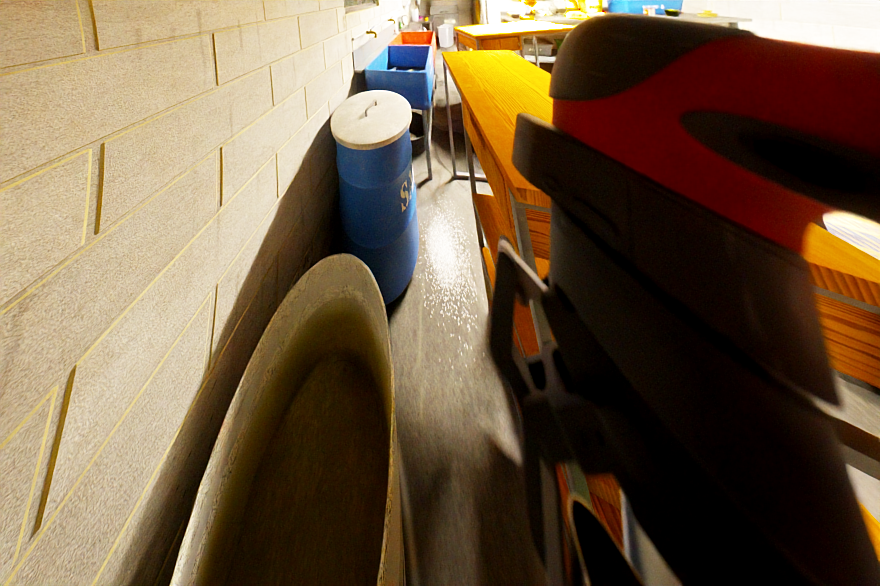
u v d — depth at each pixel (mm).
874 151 128
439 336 985
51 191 480
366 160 1014
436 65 3716
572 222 171
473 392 901
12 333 477
